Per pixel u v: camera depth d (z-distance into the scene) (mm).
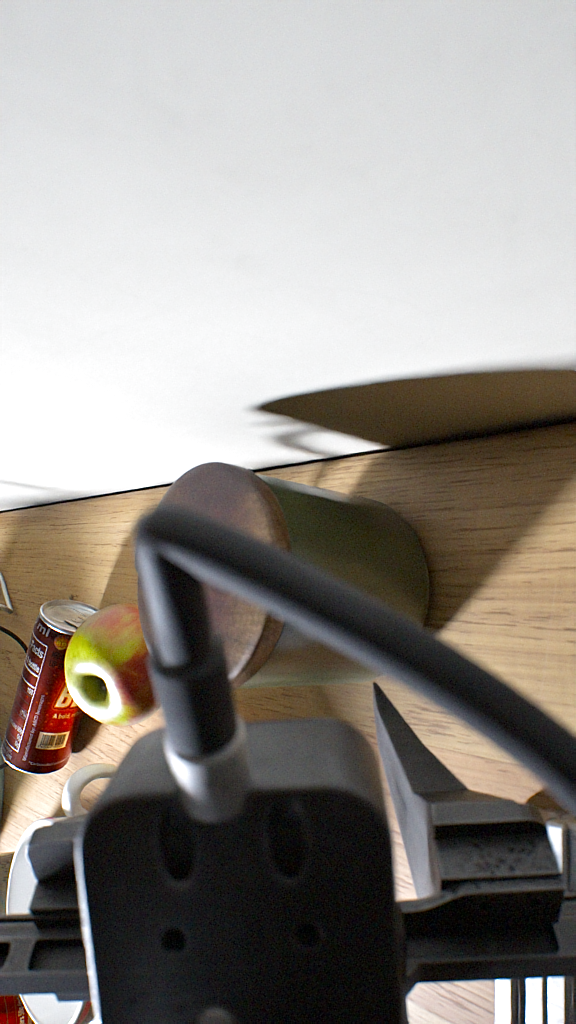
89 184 140
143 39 103
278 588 75
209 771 94
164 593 79
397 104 113
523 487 292
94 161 133
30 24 101
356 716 342
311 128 120
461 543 310
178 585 79
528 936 176
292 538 259
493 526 300
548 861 168
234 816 100
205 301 193
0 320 215
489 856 171
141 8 97
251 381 261
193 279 180
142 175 137
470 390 256
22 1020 489
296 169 132
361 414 296
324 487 379
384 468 349
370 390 263
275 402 286
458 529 313
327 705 357
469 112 114
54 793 562
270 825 101
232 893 102
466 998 280
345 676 303
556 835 242
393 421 304
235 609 260
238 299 191
